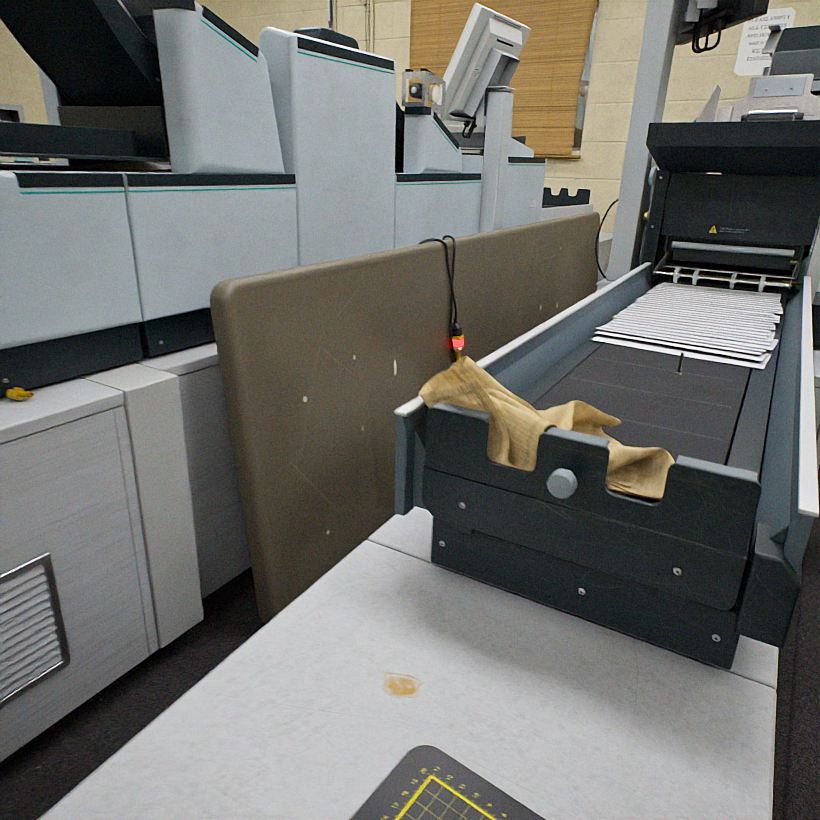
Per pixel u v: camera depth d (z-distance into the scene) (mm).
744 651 539
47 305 1031
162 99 1236
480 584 611
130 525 1150
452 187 2043
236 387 1211
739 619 468
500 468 536
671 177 1490
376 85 1612
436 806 400
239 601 1496
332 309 1422
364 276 1511
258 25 4783
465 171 2221
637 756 441
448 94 2046
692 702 487
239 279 1191
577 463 499
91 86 1300
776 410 726
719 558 466
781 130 1216
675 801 412
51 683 1084
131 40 1162
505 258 2200
